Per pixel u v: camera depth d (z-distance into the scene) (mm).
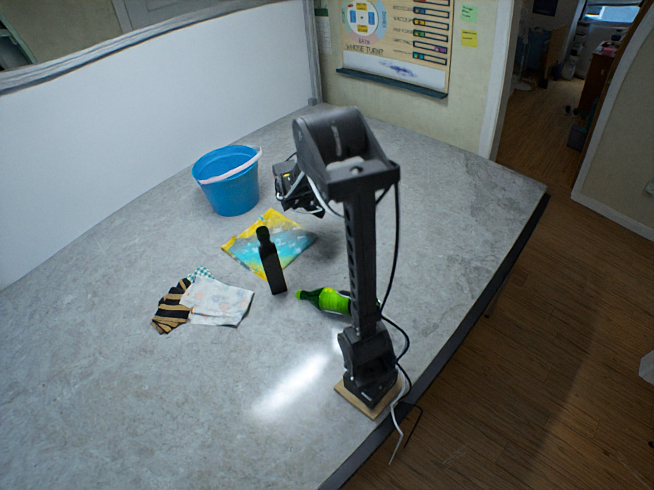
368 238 461
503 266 979
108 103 1081
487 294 914
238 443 675
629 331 1665
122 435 675
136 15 1463
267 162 1457
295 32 1554
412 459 1381
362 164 415
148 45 1083
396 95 1733
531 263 2129
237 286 992
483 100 1408
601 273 2002
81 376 784
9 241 989
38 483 595
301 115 1773
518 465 1281
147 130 1263
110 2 1338
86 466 617
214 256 1084
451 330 844
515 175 1296
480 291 920
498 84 1300
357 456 649
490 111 1404
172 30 1120
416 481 1305
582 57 4947
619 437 1281
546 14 4492
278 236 1116
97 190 1205
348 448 661
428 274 977
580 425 1353
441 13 1263
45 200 1043
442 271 981
